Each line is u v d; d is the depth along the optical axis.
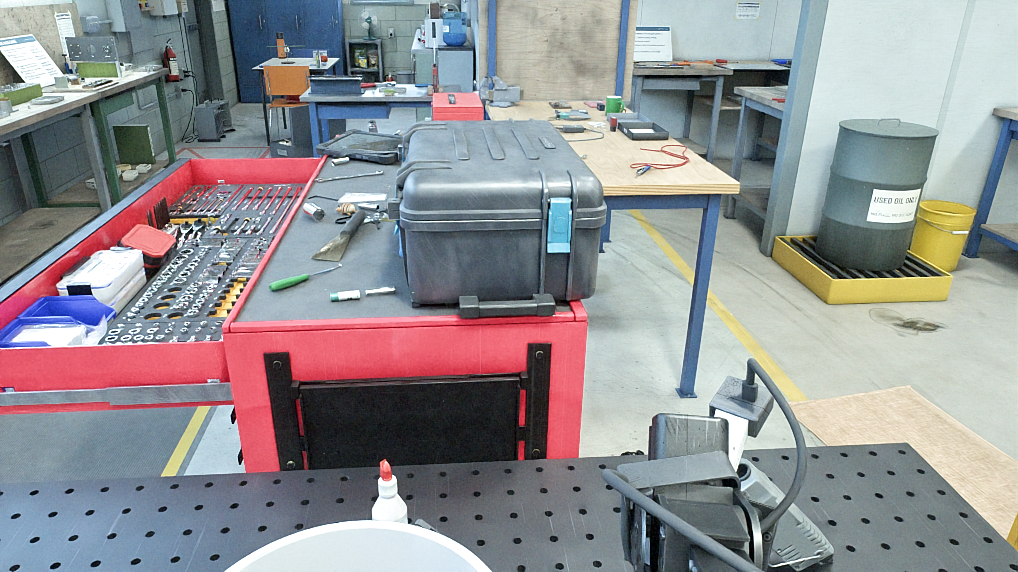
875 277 3.667
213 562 0.936
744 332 3.363
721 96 6.310
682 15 6.116
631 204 2.488
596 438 2.569
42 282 1.463
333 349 1.141
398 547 0.666
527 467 1.128
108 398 1.211
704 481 0.520
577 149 2.884
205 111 6.912
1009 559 0.959
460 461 1.217
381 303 1.208
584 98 4.084
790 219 4.205
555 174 1.137
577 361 1.197
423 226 1.108
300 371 1.151
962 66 3.930
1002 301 3.737
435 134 1.413
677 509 0.448
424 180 1.102
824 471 1.129
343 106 4.788
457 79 6.563
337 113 4.803
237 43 8.912
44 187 4.402
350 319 1.132
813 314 3.558
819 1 3.709
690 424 0.531
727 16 6.158
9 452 2.429
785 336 3.332
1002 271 4.133
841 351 3.203
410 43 9.555
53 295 1.504
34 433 2.532
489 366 1.183
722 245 4.475
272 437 1.197
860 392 2.882
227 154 6.567
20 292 1.385
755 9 6.156
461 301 1.136
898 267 3.778
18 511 1.019
